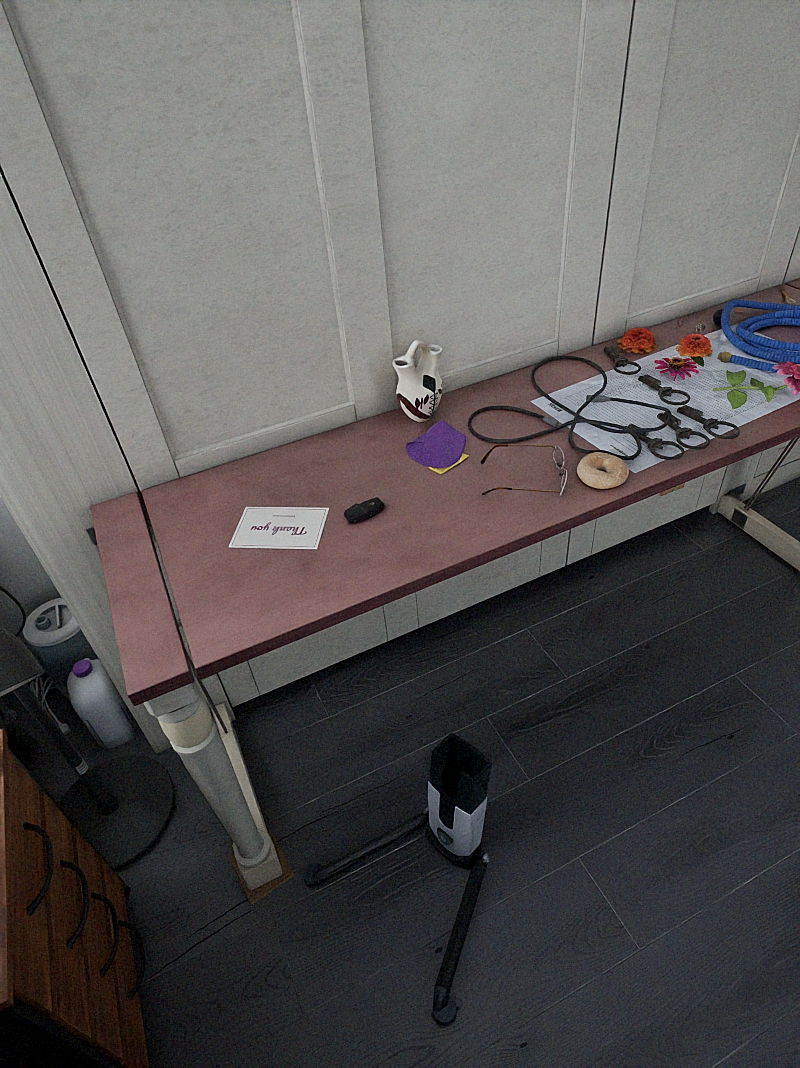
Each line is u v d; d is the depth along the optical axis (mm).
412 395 1286
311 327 1223
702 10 1198
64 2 838
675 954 1289
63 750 1387
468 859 1412
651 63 1206
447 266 1270
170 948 1366
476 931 1344
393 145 1102
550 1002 1248
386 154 1105
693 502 2103
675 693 1710
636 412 1314
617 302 1495
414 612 1821
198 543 1127
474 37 1062
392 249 1204
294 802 1574
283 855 1481
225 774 1163
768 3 1246
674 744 1607
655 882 1385
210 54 929
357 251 1171
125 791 1596
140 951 1248
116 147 944
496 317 1386
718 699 1688
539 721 1681
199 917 1405
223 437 1275
